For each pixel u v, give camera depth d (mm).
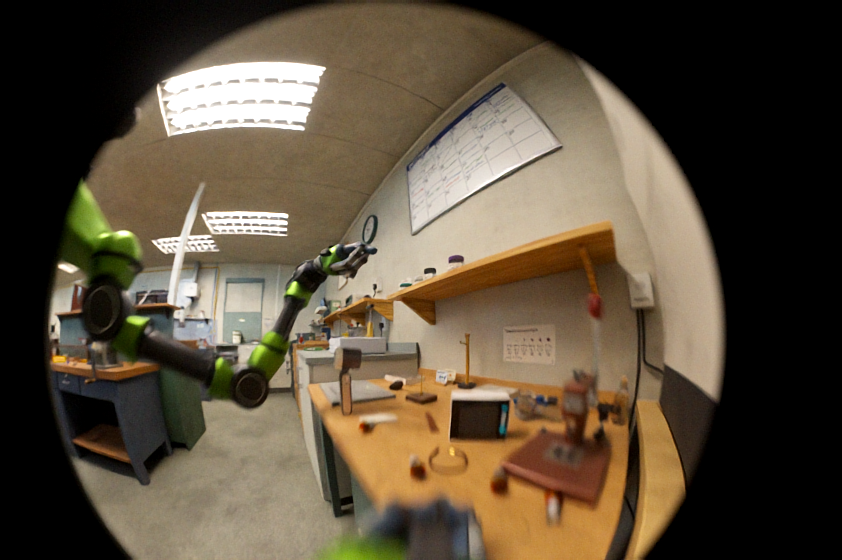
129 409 531
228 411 2189
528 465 192
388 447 330
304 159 1207
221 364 342
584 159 270
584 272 399
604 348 354
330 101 681
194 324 2725
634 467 183
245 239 2369
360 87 593
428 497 193
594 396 160
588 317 401
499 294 703
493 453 271
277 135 880
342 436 372
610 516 58
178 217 1348
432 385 830
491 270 544
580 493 106
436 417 467
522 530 107
